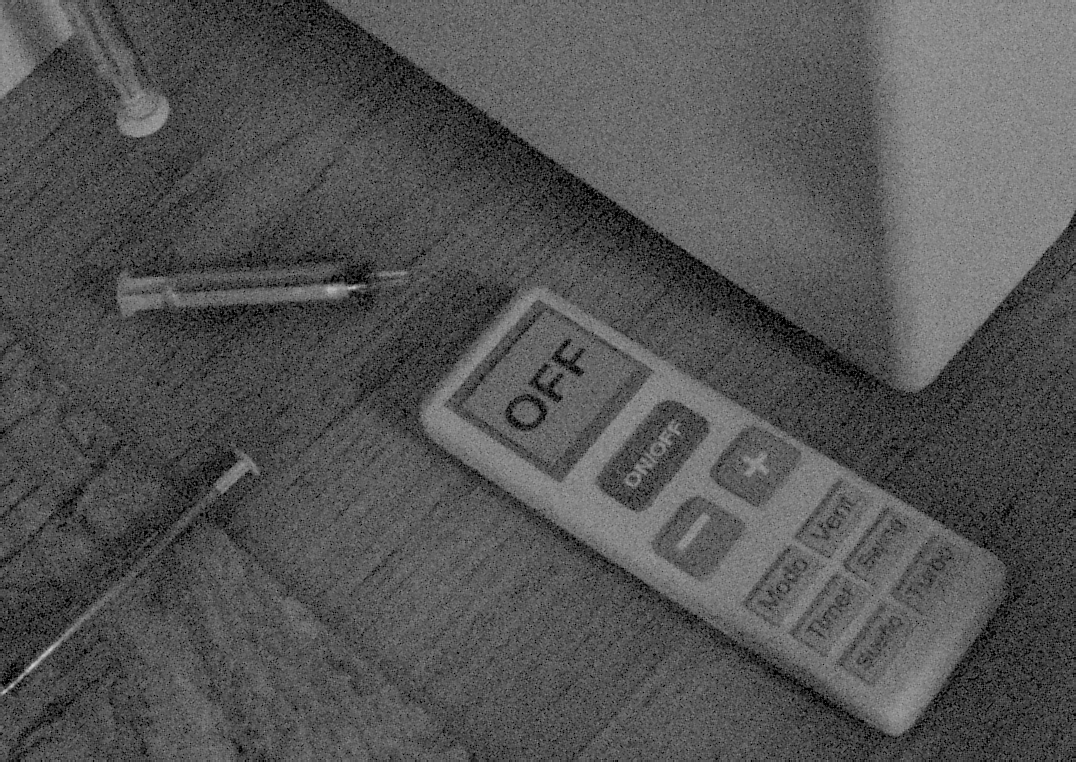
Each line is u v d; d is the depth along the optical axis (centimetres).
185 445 52.3
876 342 50.1
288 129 58.8
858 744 46.5
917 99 42.4
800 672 46.5
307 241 56.3
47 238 56.7
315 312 54.8
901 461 51.3
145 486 51.3
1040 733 46.5
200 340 54.3
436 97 59.3
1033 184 50.5
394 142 58.3
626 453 49.6
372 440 52.2
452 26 54.7
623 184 54.1
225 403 53.1
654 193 53.1
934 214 46.2
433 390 51.2
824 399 52.5
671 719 47.1
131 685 47.7
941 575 47.2
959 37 42.6
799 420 52.1
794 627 46.6
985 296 51.6
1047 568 49.2
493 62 54.5
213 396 53.2
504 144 58.1
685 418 50.1
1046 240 53.3
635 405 50.6
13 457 51.9
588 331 51.9
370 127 58.7
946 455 51.3
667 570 47.8
